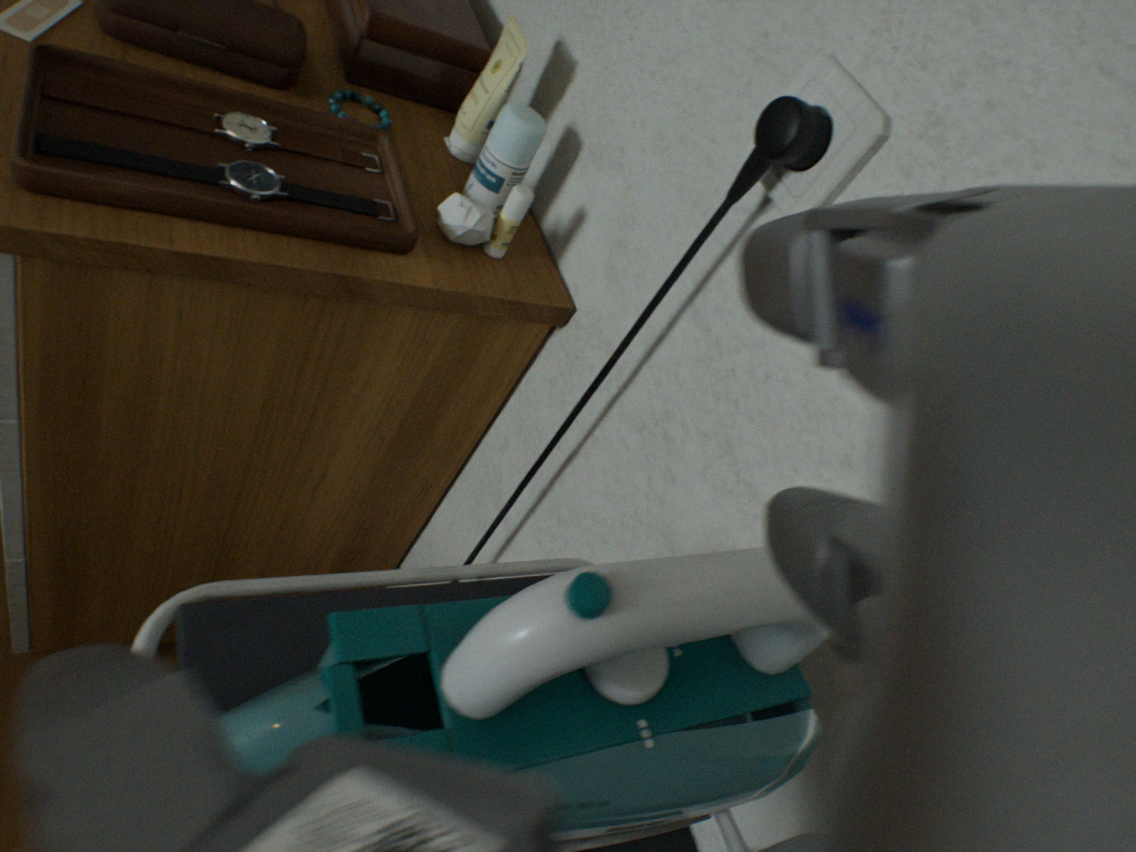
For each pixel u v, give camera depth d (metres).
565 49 0.714
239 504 0.774
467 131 0.716
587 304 0.666
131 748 0.061
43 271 0.488
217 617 0.304
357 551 0.937
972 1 0.383
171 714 0.064
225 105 0.601
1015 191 0.094
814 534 0.143
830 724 0.438
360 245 0.581
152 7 0.583
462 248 0.650
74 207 0.476
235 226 0.535
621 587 0.228
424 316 0.637
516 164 0.660
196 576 0.864
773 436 0.484
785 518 0.153
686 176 0.563
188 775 0.056
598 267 0.654
